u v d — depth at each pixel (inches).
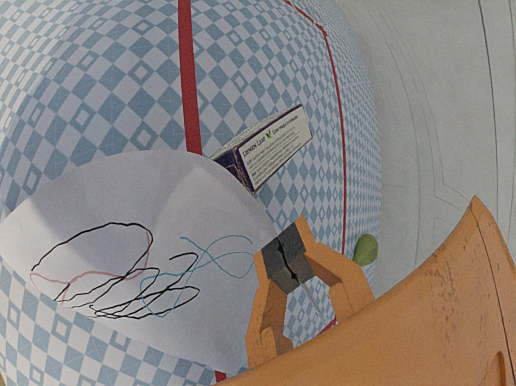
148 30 3.26
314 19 6.15
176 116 5.06
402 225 18.58
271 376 2.15
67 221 2.74
